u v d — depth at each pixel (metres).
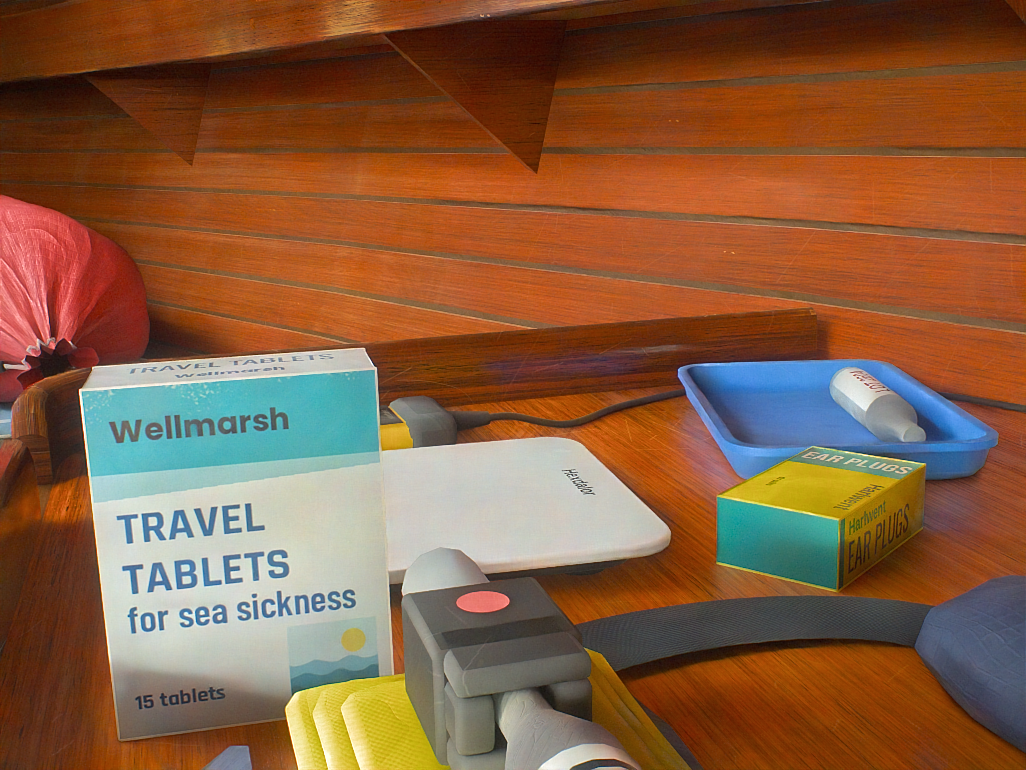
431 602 0.279
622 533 0.476
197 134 1.636
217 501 0.352
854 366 0.770
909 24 0.811
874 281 0.819
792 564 0.466
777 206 0.895
